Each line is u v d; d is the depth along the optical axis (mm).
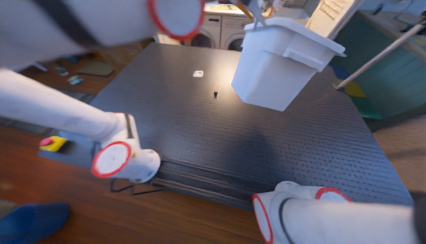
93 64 2236
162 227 974
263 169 568
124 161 369
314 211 188
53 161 1263
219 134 671
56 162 1258
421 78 891
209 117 736
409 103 928
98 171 353
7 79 222
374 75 1186
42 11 103
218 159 593
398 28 1129
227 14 1399
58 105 286
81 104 340
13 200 1072
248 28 459
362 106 1096
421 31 1016
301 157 600
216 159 593
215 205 1057
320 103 803
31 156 1292
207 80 933
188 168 569
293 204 244
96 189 1122
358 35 1412
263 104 467
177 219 1003
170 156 601
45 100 266
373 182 539
